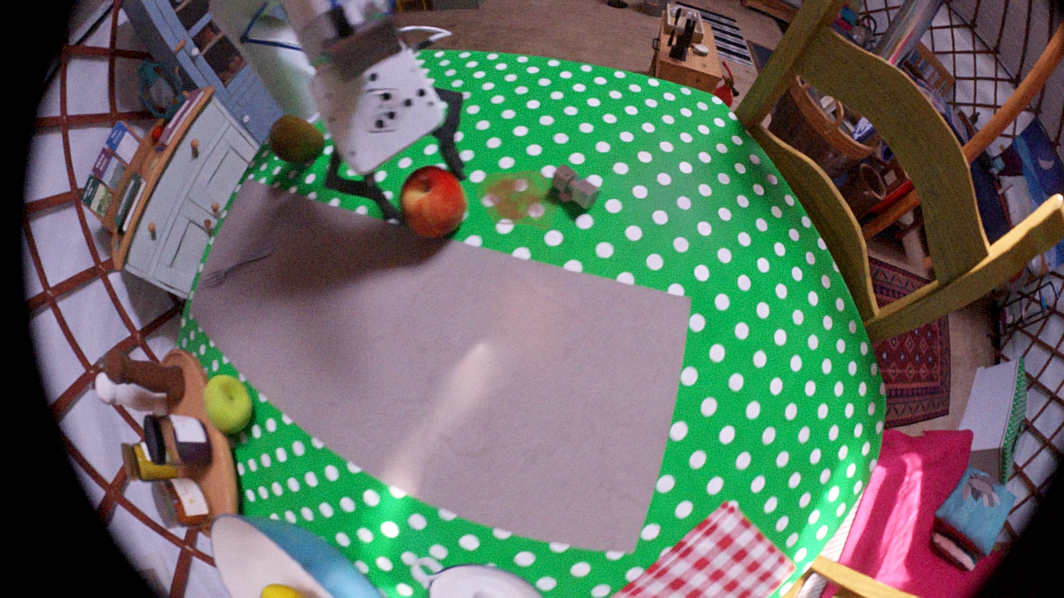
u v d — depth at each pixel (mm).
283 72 313
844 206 334
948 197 171
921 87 1102
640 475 228
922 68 1596
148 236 348
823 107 918
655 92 441
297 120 321
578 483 225
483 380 265
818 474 209
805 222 350
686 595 156
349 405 241
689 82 1104
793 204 361
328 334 272
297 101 368
